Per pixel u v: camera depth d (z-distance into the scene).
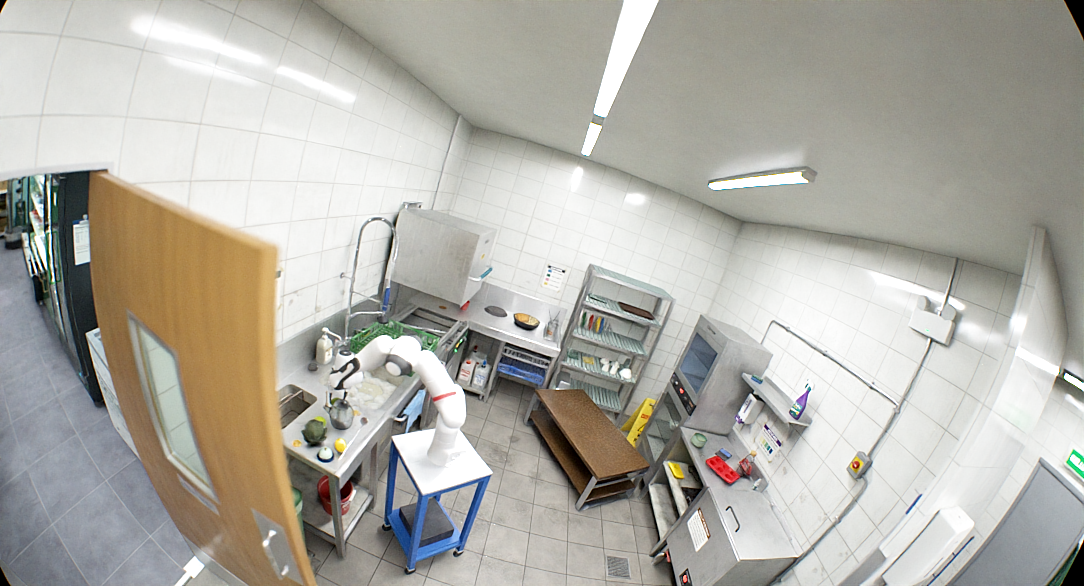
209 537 0.706
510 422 3.375
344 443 1.325
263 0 0.676
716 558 1.413
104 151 0.377
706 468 2.044
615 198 3.572
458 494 2.283
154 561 0.666
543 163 3.551
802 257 2.291
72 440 0.709
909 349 1.100
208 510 0.627
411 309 3.131
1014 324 0.320
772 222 2.729
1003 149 0.230
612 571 1.907
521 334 3.428
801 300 2.188
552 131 2.653
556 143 3.149
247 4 0.626
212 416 0.489
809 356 1.930
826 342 1.798
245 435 0.488
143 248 0.405
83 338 0.970
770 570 1.269
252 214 1.118
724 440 2.472
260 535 0.605
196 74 0.594
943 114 0.346
